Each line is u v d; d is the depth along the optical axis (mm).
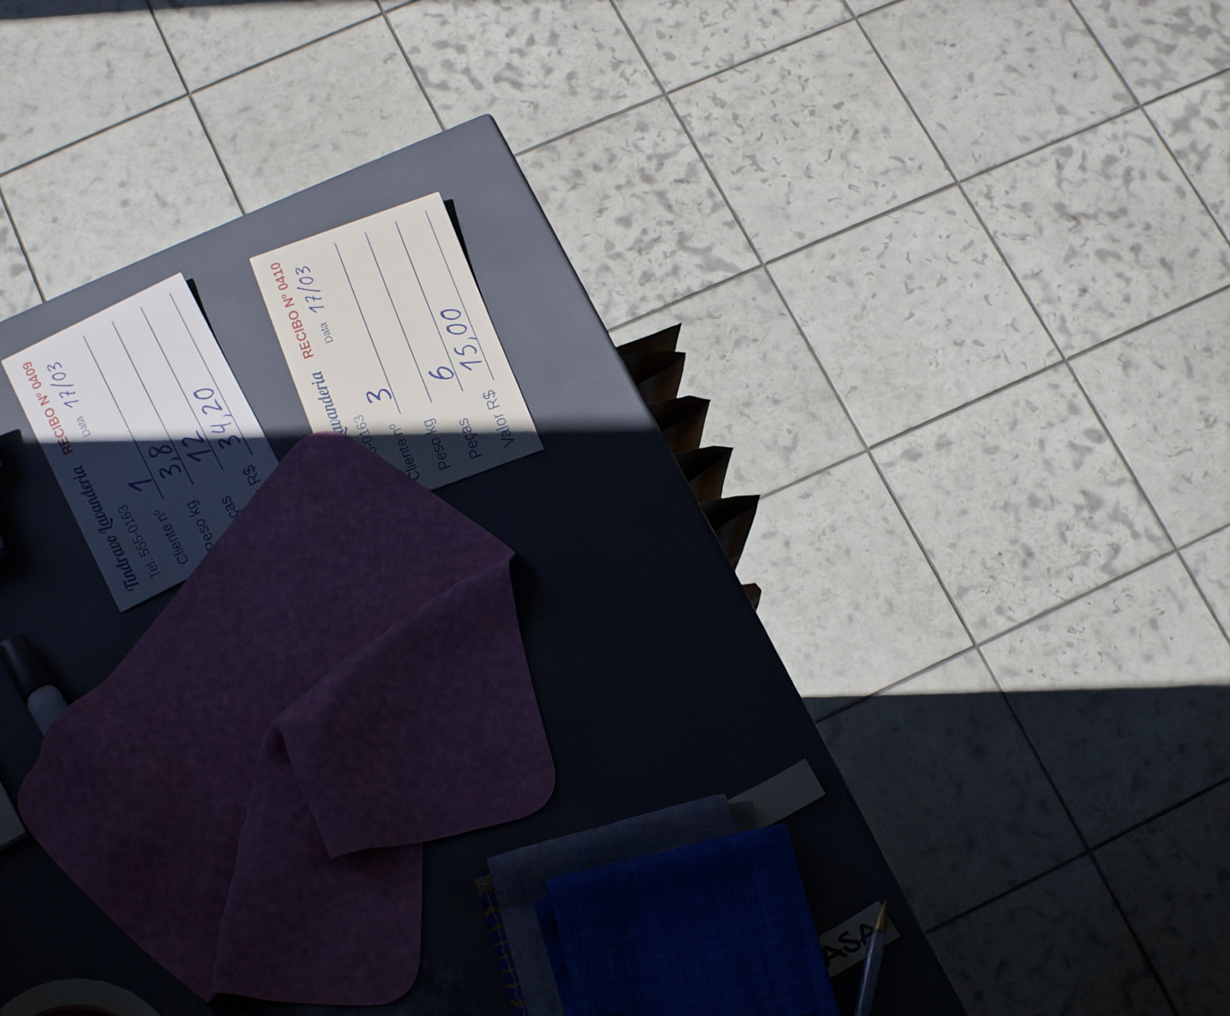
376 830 1149
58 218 2296
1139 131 2317
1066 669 2117
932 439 2199
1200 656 2119
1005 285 2256
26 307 2261
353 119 2331
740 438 2202
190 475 1231
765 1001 1115
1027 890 2044
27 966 1138
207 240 1282
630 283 2261
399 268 1270
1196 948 2022
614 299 2255
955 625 2133
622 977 1121
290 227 1284
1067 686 2111
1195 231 2276
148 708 1184
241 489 1227
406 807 1161
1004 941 2028
